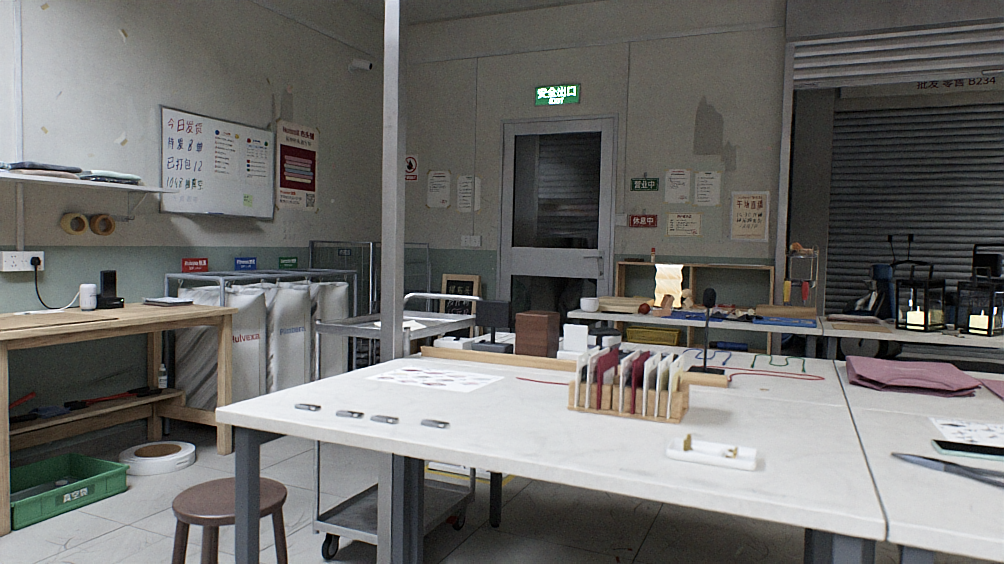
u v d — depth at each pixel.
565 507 2.821
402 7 1.944
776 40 4.417
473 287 5.197
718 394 1.608
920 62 4.028
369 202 5.407
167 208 3.662
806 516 0.916
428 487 2.681
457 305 5.248
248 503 1.383
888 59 4.099
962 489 1.000
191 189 3.802
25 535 2.442
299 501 2.818
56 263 3.137
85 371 3.289
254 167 4.233
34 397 3.072
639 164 4.819
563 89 5.006
